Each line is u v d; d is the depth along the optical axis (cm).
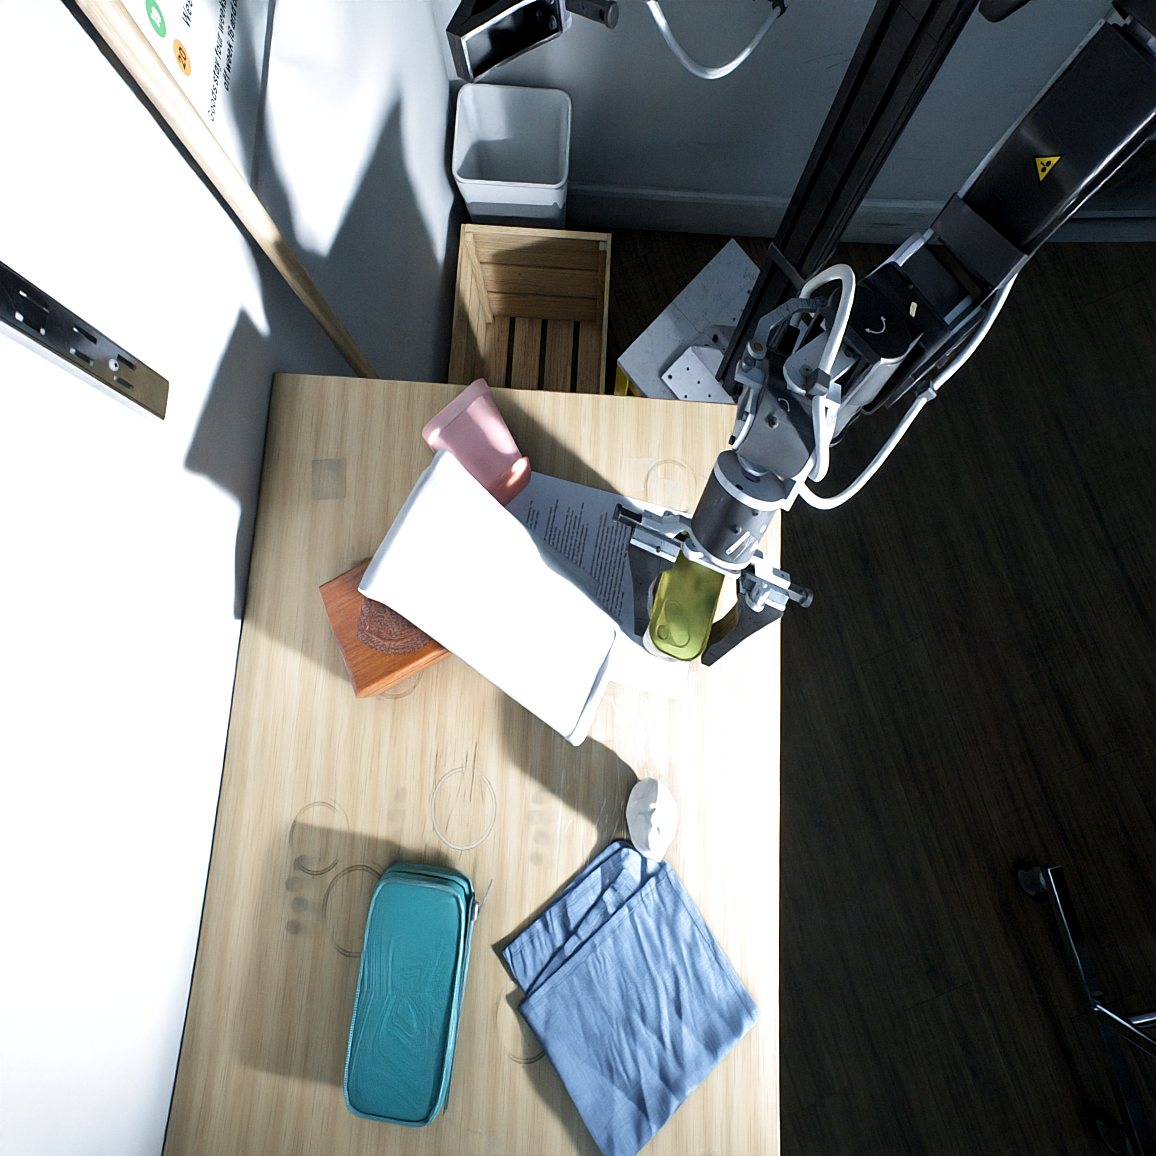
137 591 44.9
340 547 59.0
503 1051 52.7
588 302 144.8
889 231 152.5
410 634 52.8
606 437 60.5
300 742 56.4
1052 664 141.3
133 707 45.1
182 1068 52.7
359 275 82.7
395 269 96.9
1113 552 144.9
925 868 135.1
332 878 54.7
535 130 129.7
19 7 35.8
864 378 35.7
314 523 59.4
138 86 43.9
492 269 135.5
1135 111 34.6
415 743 56.4
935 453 148.6
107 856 43.6
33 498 36.8
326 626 58.0
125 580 43.7
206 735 53.7
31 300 36.4
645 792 51.7
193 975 53.8
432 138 114.2
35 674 37.4
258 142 56.7
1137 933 133.3
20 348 35.8
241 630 58.3
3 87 34.9
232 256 54.5
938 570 144.5
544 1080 52.3
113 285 41.9
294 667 57.4
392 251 95.1
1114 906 134.0
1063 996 131.5
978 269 42.8
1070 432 149.1
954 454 148.5
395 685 57.1
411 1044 50.1
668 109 126.4
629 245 156.8
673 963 53.1
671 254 156.4
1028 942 133.0
